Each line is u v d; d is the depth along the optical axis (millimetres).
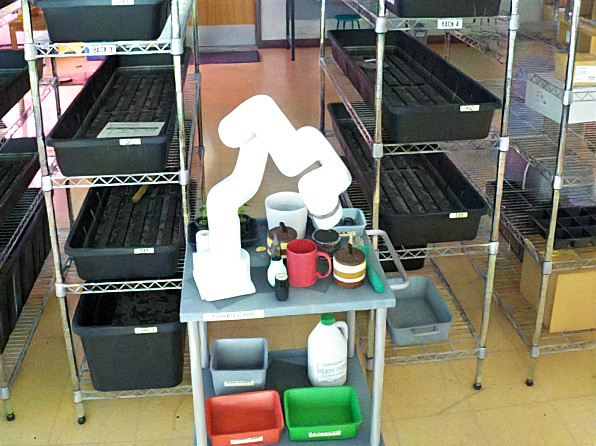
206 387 2021
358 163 2580
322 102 3281
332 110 3229
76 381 2192
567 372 2468
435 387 2418
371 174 2791
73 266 3263
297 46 8121
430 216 2161
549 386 2398
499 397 2354
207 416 1816
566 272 2373
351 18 7455
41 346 2653
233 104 5870
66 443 2153
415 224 2188
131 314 2633
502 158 2138
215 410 1897
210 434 1751
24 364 2541
